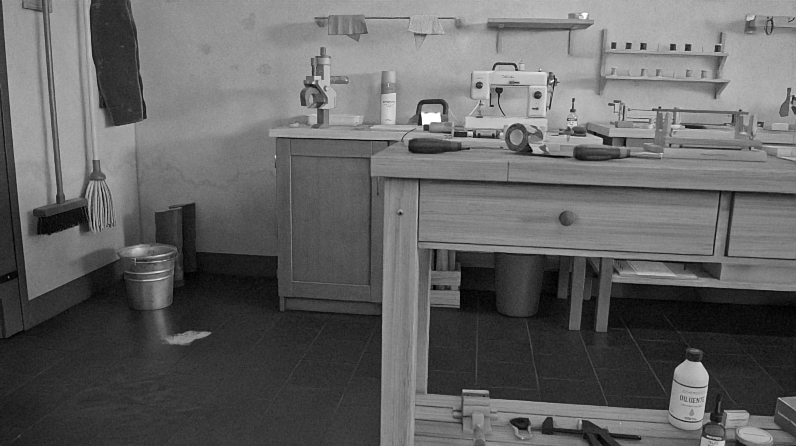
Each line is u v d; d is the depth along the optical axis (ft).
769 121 8.801
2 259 7.296
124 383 6.427
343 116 8.944
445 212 3.636
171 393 6.250
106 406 5.941
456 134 4.478
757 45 8.625
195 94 9.834
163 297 8.663
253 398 6.202
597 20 8.848
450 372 6.893
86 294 8.980
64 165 8.360
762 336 8.046
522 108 9.227
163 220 9.366
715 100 8.846
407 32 9.228
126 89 9.117
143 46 9.792
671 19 8.713
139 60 9.334
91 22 8.746
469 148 3.907
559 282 9.448
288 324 8.214
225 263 10.328
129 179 9.998
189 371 6.758
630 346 7.685
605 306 8.084
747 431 4.149
